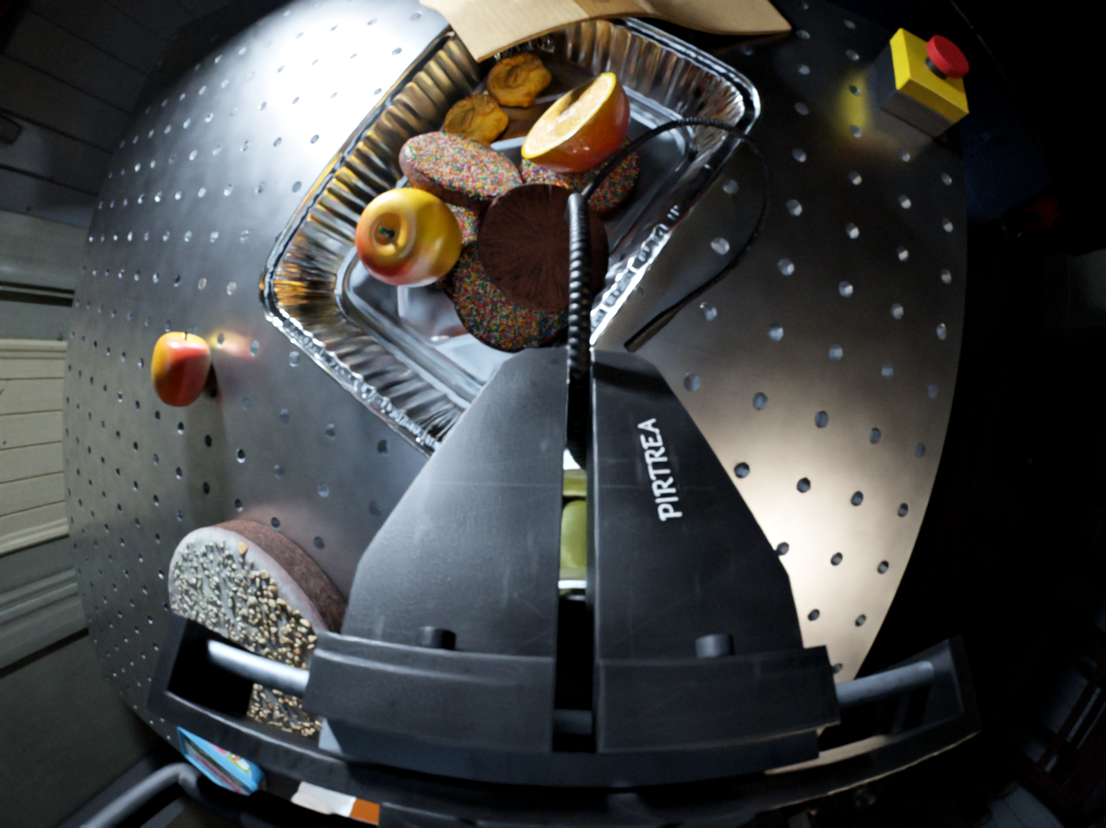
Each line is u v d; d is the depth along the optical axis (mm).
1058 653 685
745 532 71
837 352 281
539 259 252
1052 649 778
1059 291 746
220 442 333
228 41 304
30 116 222
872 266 265
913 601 961
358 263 303
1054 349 805
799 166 265
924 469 272
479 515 73
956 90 189
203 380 310
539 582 65
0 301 320
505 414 89
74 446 375
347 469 318
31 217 318
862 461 278
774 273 275
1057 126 709
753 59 258
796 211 277
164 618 371
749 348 281
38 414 464
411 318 304
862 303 269
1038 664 814
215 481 337
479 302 268
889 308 266
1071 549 708
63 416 377
